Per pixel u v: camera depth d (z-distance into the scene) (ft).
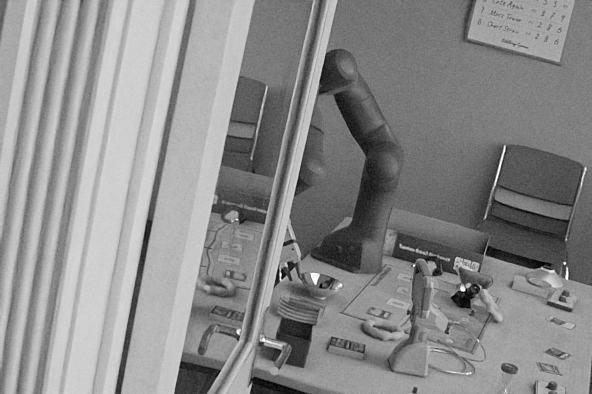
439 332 10.780
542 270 13.065
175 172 4.117
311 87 6.790
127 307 4.073
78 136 3.588
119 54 3.540
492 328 11.219
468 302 11.637
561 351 10.976
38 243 3.682
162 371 4.312
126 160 3.801
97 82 3.502
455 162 17.978
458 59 17.678
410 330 10.670
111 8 3.448
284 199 6.900
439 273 12.445
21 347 3.764
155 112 3.824
